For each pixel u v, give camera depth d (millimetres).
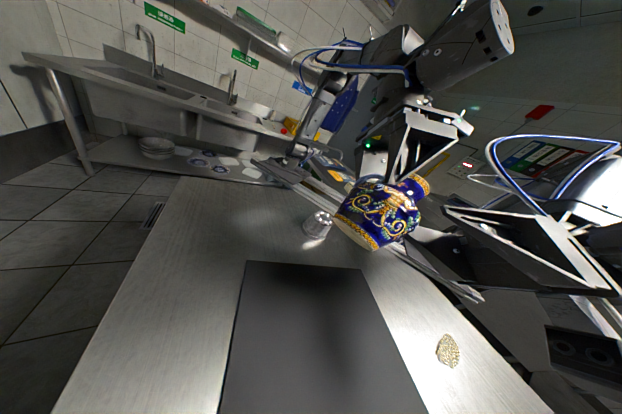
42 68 1010
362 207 162
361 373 218
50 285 677
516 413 253
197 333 194
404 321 314
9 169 947
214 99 1519
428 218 1689
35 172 1057
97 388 142
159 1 1074
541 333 1043
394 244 492
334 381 201
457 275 184
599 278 116
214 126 1246
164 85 1278
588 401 1152
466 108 2036
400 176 175
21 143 978
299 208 508
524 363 1076
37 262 719
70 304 655
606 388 115
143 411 142
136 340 172
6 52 841
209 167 1542
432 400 226
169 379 160
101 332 168
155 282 219
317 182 678
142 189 1267
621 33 1279
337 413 180
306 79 1647
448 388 246
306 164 2062
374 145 251
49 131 1120
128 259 855
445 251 201
